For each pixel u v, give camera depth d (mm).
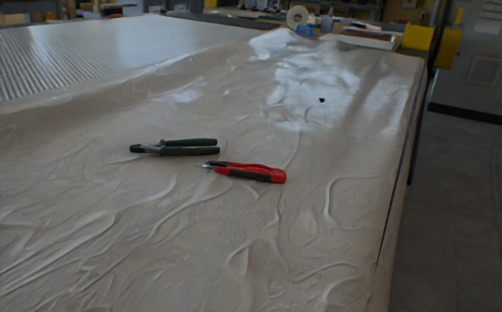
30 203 514
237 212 533
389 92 1225
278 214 543
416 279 1669
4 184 552
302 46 1804
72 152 662
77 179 580
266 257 458
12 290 379
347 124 903
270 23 2515
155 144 690
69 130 741
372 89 1209
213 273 425
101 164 632
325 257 471
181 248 457
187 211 526
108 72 1128
